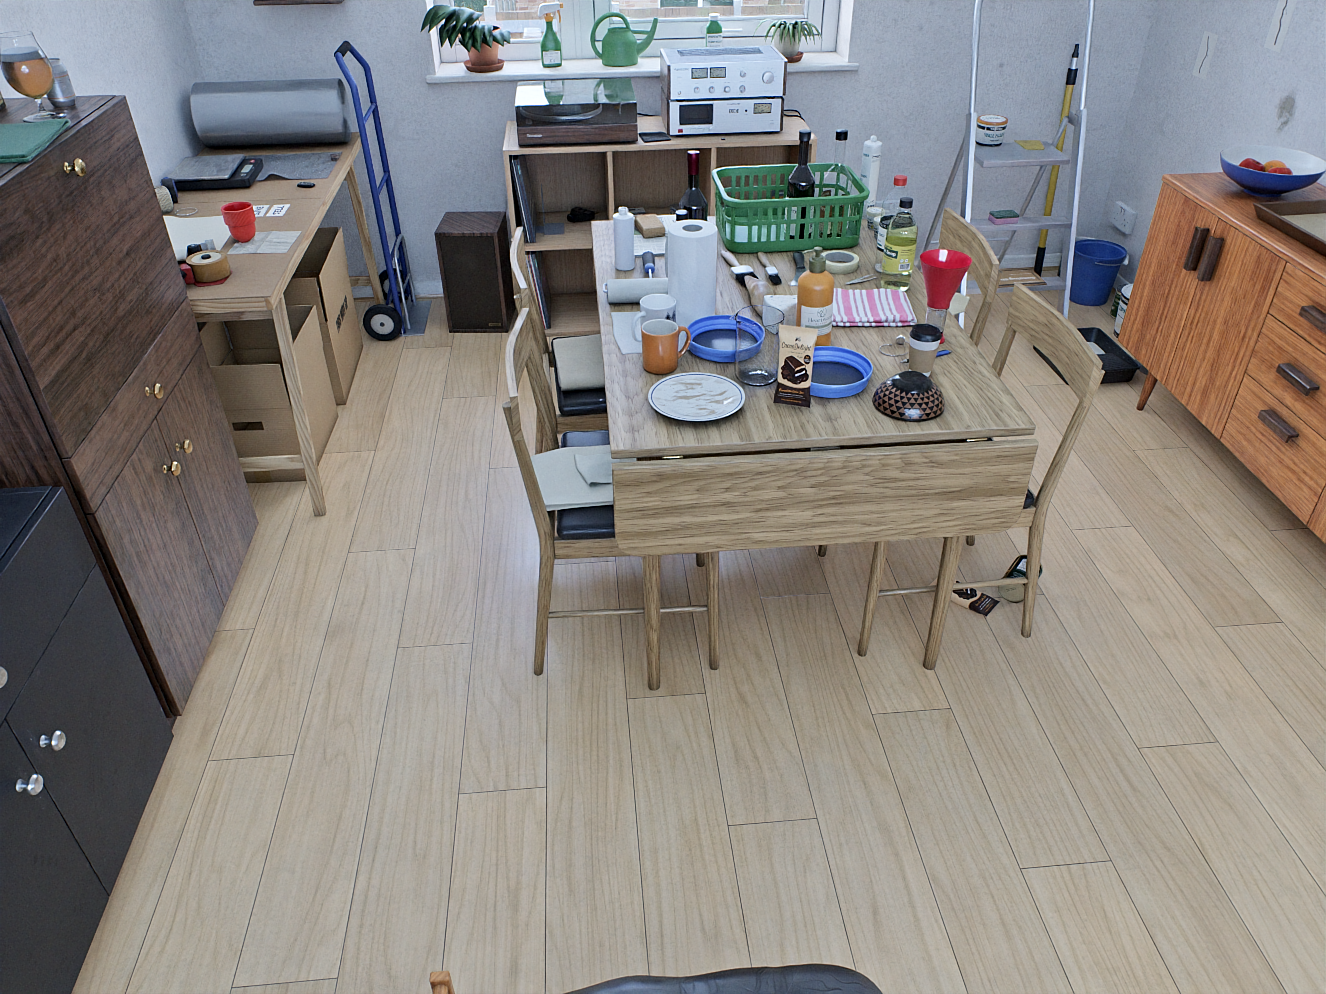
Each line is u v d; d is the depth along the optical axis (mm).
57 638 1763
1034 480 3129
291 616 2643
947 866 2017
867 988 1428
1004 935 1895
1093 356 2107
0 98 2068
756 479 1953
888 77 3943
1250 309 2765
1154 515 2975
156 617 2168
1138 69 4015
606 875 2007
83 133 1974
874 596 2389
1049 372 3701
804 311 2179
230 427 3029
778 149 3995
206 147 3596
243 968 1854
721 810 2132
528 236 3761
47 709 1718
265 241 2832
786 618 2621
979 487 2016
